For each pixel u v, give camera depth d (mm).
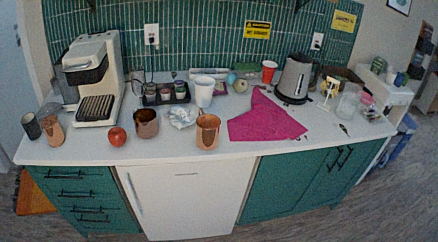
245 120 930
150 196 938
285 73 1029
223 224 1257
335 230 1453
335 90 990
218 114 959
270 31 1170
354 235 1401
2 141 1378
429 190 1688
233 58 1245
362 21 1185
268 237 1424
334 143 894
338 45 1291
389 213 1529
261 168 962
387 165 2008
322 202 1417
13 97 1584
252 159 888
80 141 760
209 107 991
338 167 1142
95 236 1266
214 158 798
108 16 944
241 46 1206
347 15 1145
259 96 1087
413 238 1266
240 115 948
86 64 625
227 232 1360
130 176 828
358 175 1282
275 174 1032
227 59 1244
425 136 2509
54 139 694
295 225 1502
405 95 1126
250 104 1035
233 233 1440
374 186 1786
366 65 1342
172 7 995
